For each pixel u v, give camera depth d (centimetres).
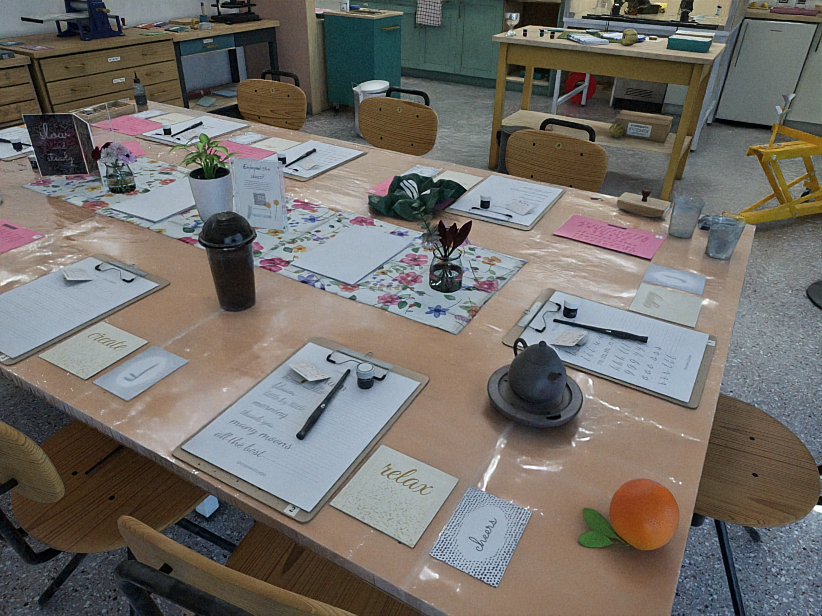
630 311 121.3
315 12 522.2
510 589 69.5
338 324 115.3
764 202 349.2
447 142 473.6
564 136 209.6
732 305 125.0
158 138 209.6
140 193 168.3
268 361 104.9
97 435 133.6
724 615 147.4
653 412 96.2
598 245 146.9
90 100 369.6
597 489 82.5
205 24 436.6
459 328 114.8
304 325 114.7
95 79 368.5
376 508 78.5
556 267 137.4
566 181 214.2
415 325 115.7
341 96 529.1
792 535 167.8
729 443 136.6
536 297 125.8
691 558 160.7
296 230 150.4
